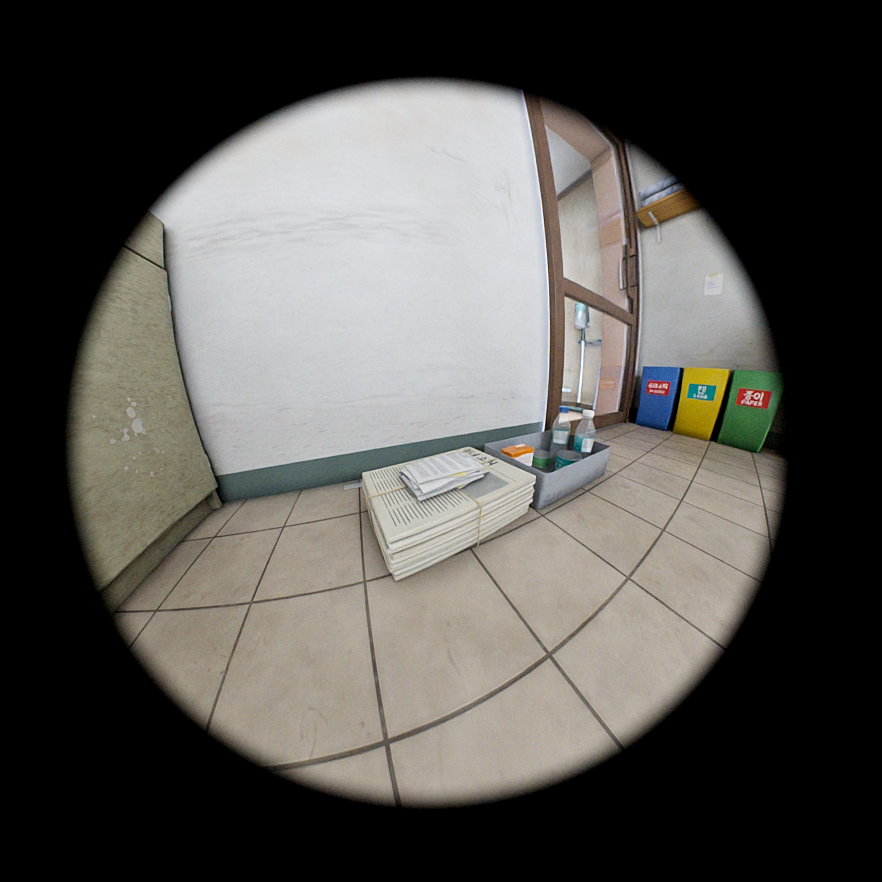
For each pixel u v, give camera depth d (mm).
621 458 608
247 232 310
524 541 333
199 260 286
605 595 201
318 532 386
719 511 260
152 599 170
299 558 314
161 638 128
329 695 129
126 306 177
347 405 549
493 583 260
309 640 182
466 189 443
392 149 336
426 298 531
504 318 636
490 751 85
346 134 282
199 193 221
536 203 526
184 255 265
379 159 340
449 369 624
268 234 332
